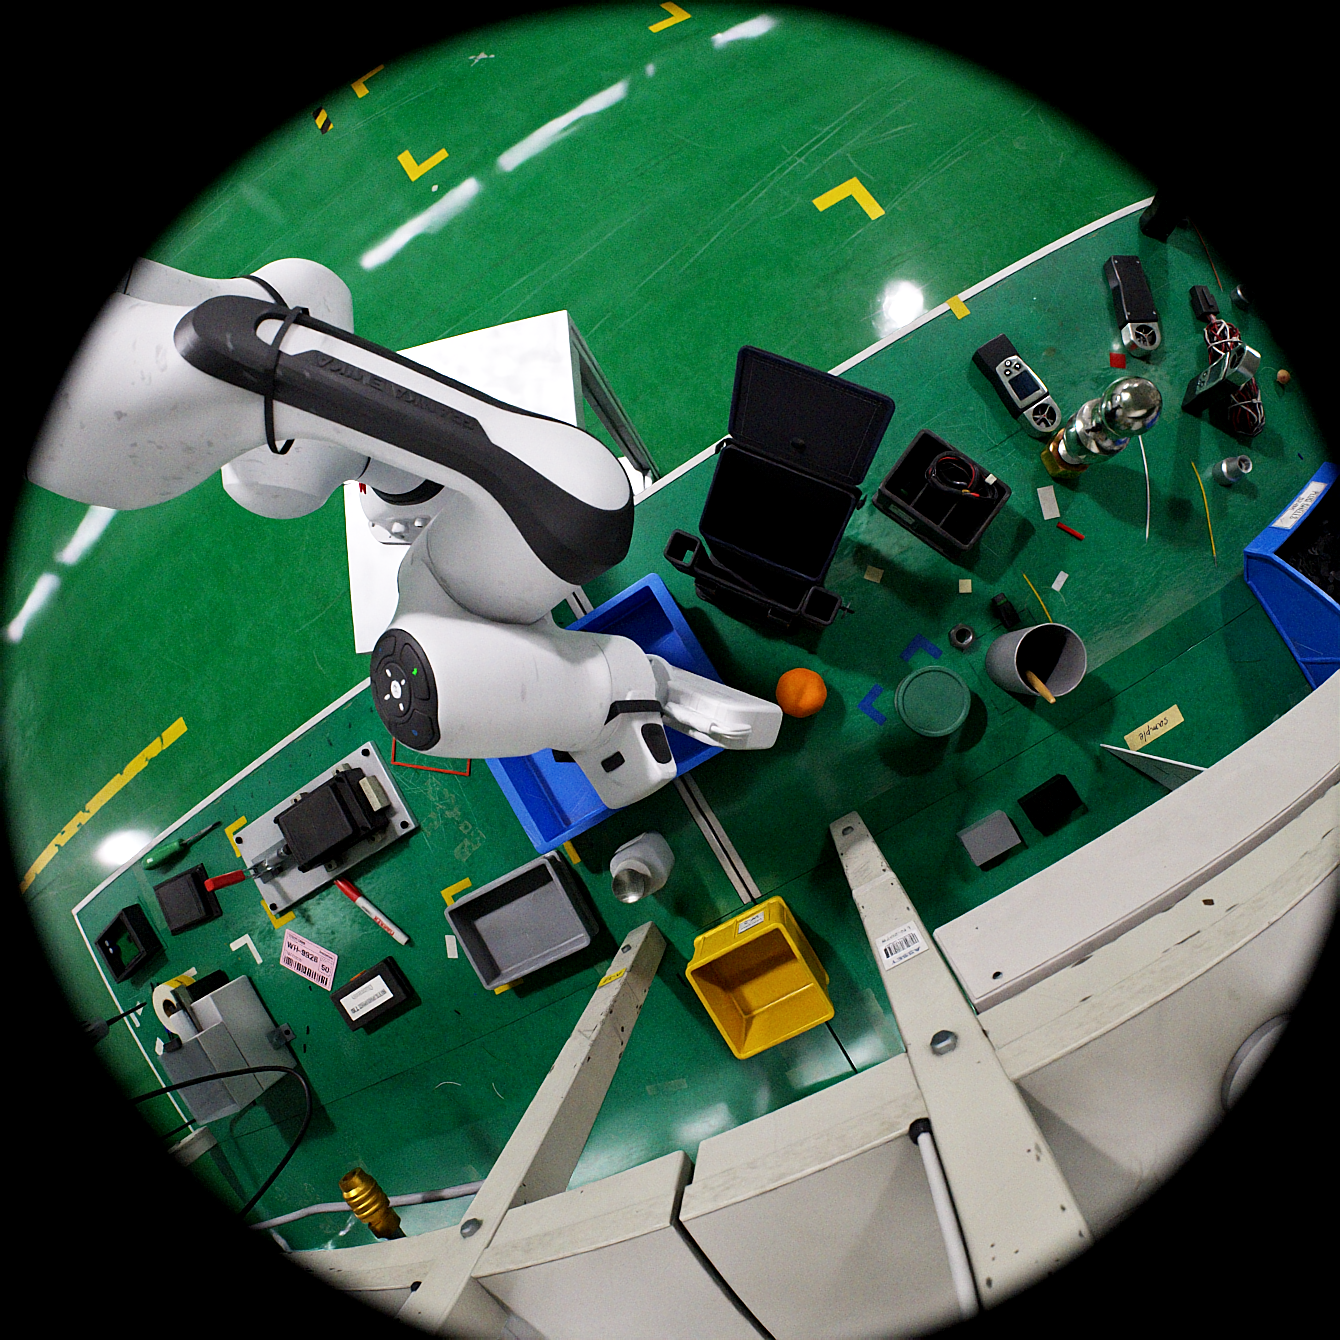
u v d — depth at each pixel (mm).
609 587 778
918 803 726
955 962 333
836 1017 748
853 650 733
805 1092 756
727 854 776
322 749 849
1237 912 233
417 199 1663
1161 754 680
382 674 338
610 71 1561
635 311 1569
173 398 238
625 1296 263
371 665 348
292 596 1751
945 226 1438
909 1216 241
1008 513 701
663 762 421
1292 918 213
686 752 760
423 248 1662
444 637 330
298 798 827
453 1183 842
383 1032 849
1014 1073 234
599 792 447
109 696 1890
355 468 600
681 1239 258
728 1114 773
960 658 714
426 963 833
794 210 1496
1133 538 678
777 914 700
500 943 805
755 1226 252
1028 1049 242
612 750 429
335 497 1720
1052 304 683
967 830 709
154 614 1845
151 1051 937
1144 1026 224
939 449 667
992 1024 272
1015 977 290
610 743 429
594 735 412
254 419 257
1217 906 246
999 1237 164
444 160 1647
